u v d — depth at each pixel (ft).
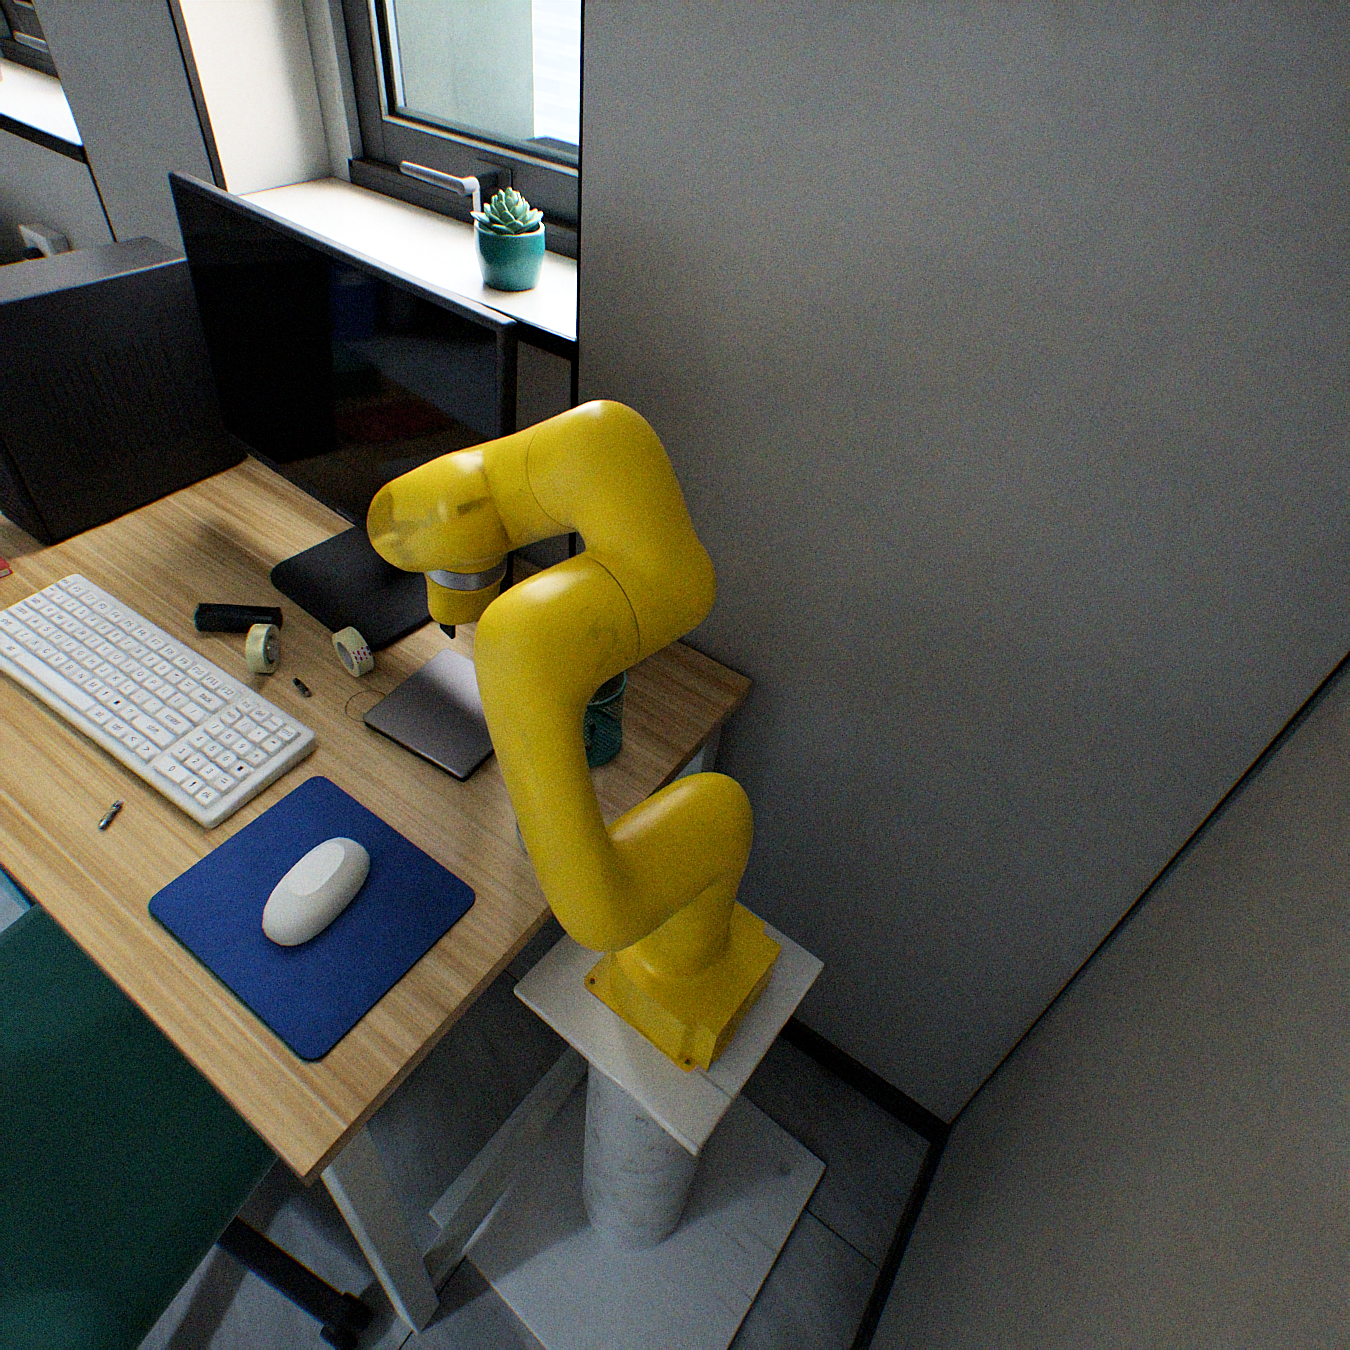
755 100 2.266
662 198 2.572
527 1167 4.162
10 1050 3.024
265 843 2.650
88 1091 2.945
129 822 2.682
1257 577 2.160
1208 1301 1.345
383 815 2.777
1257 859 2.069
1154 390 2.075
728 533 3.116
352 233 3.674
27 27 5.257
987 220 2.094
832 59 2.110
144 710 2.949
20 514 3.560
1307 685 2.226
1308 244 1.781
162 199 4.121
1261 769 2.457
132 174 4.158
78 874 2.539
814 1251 4.044
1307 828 1.875
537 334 3.119
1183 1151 1.670
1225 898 2.144
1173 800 2.623
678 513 1.789
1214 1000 1.888
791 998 2.676
